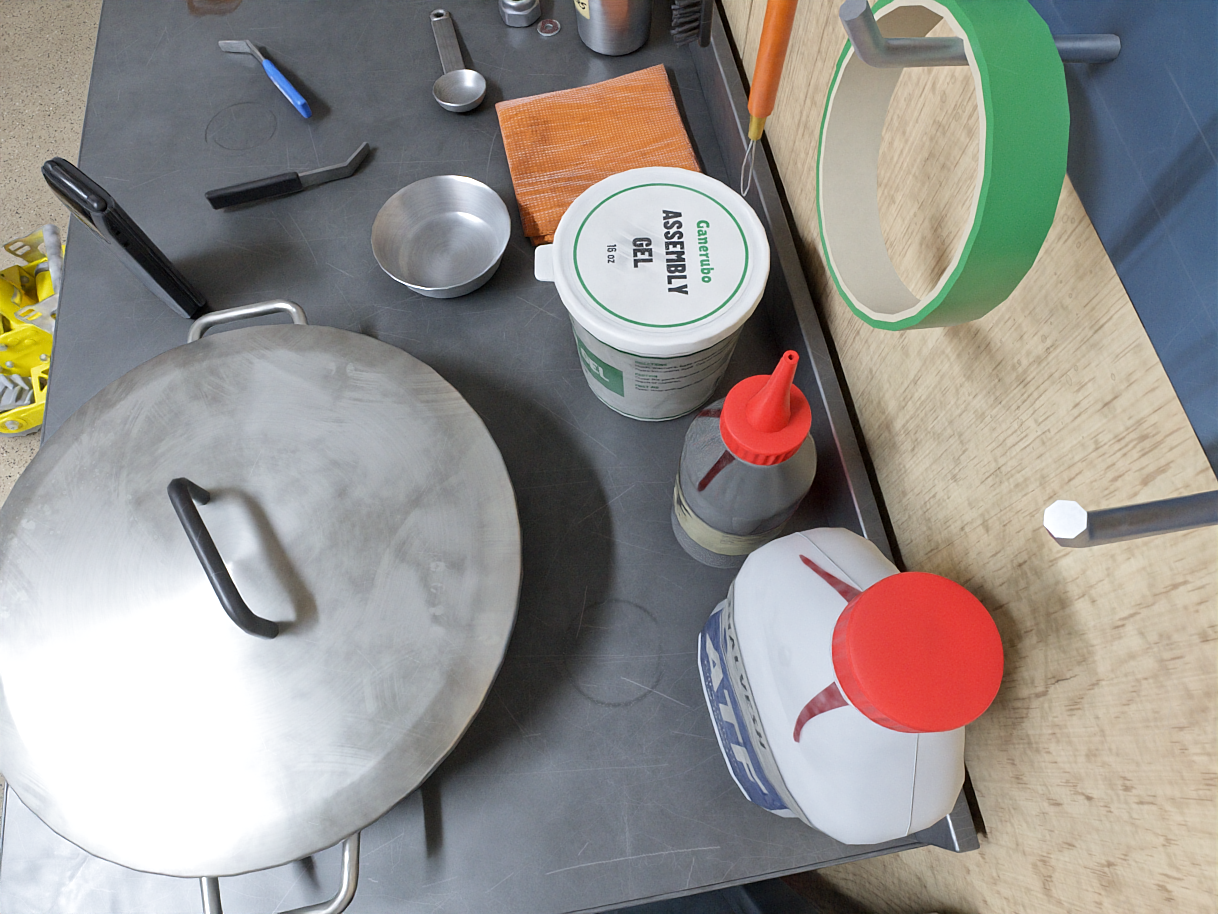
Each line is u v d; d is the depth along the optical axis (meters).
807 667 0.214
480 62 0.562
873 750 0.205
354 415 0.385
